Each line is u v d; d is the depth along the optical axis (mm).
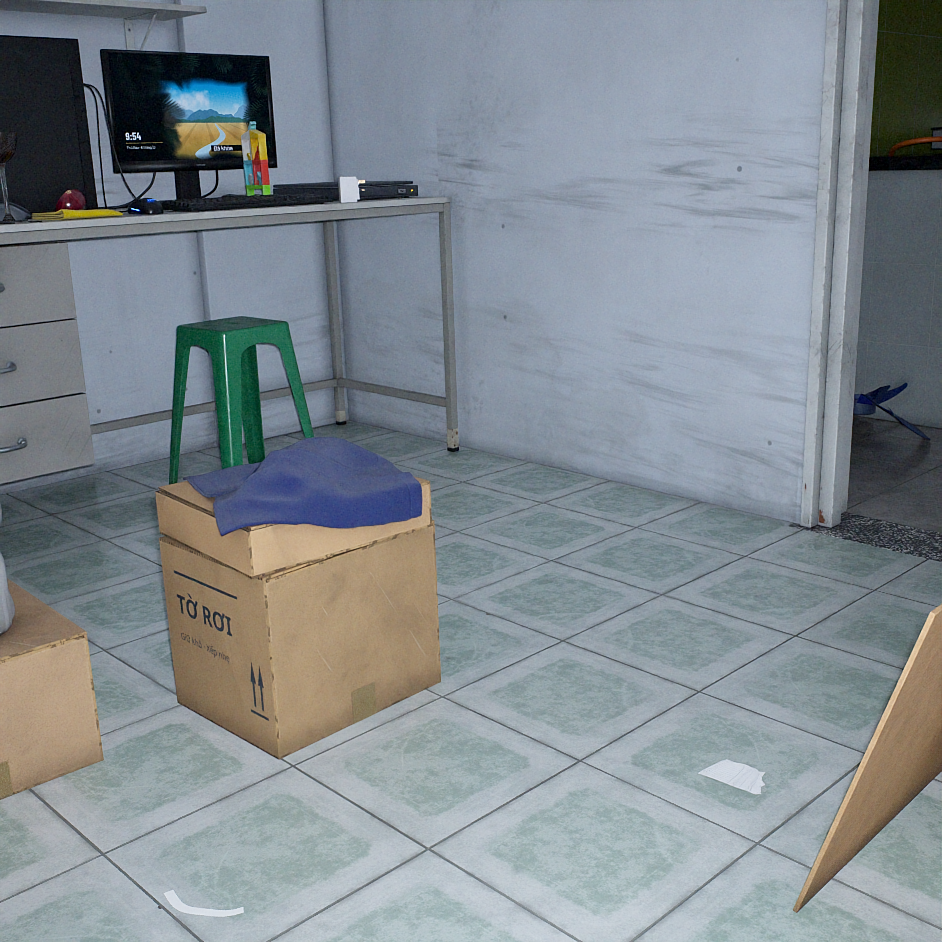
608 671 1932
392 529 1751
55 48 2667
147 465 3355
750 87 2506
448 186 3264
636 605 2209
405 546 1794
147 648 2082
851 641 2019
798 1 2384
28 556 2597
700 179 2649
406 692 1854
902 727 1248
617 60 2747
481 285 3253
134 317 3280
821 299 2478
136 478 3219
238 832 1500
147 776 1645
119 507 2950
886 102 3639
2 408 2423
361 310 3679
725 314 2678
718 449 2776
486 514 2798
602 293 2935
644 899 1341
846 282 2462
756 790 1556
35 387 2465
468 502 2899
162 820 1533
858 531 2590
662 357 2839
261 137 2994
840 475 2601
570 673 1929
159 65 2958
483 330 3286
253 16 3331
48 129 2690
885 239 3490
